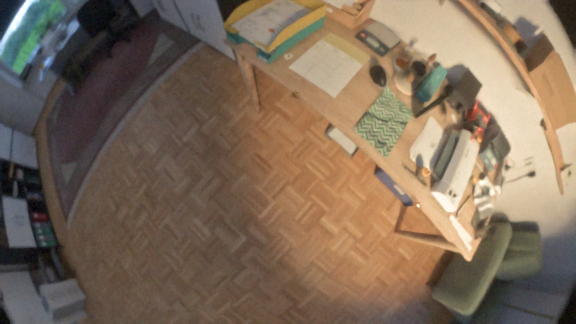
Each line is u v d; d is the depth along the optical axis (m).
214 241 1.279
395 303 1.169
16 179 0.755
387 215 1.299
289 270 1.243
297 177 1.353
